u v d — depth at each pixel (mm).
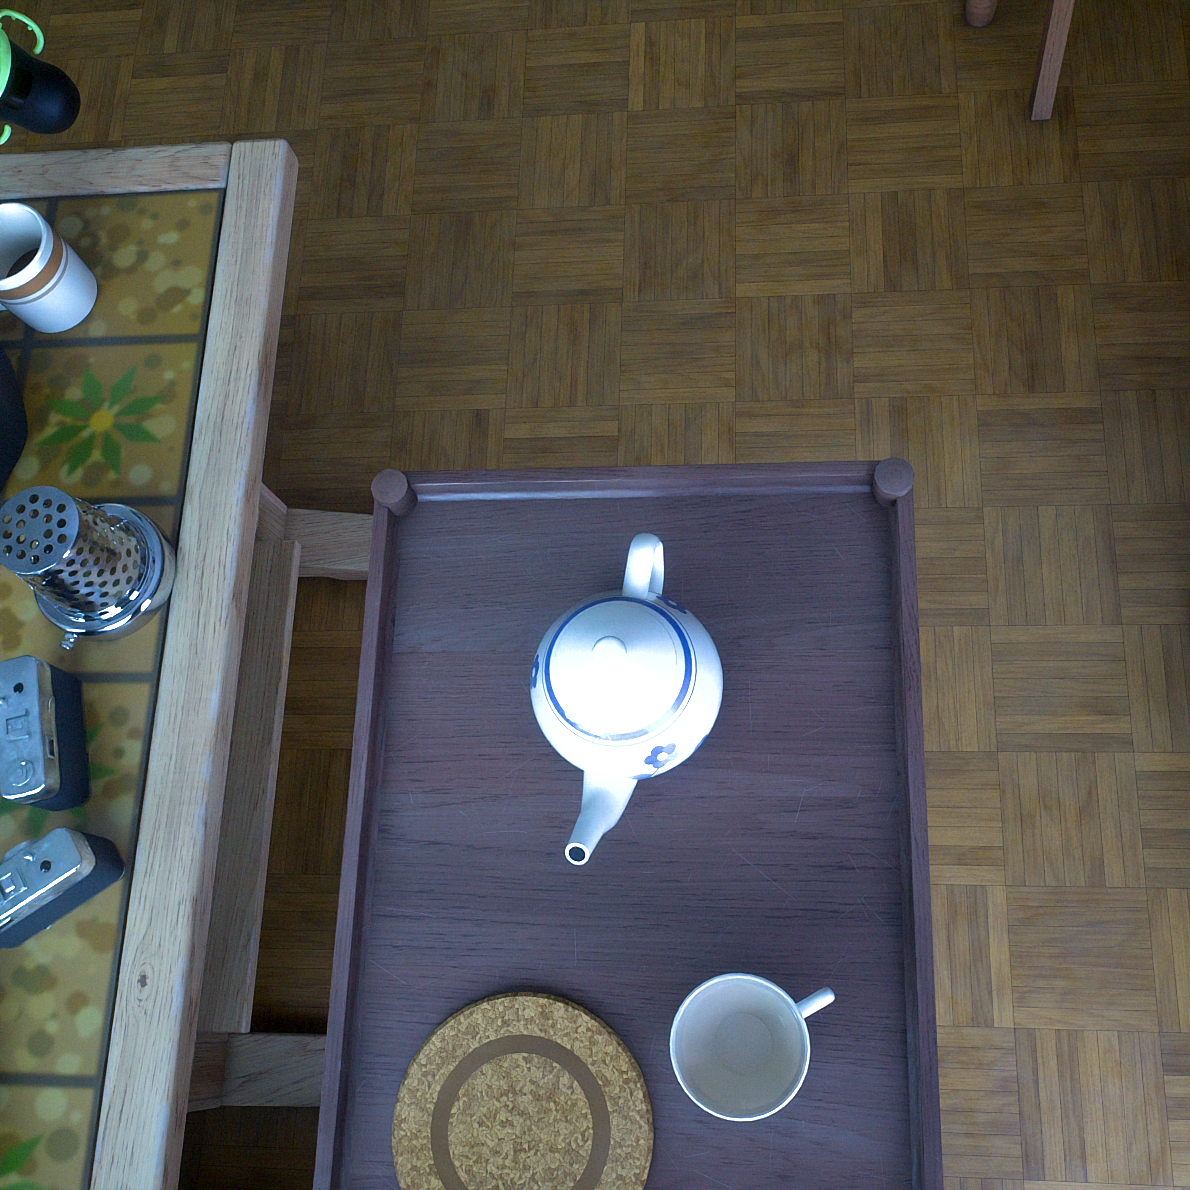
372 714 1021
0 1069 1041
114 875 1060
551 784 1005
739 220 1947
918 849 936
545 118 2045
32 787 1030
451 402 1914
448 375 1928
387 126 2077
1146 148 1901
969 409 1812
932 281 1878
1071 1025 1559
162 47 2182
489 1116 926
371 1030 965
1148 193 1879
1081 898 1601
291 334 1982
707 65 2038
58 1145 1017
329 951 1693
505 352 1928
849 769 980
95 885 1051
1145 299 1830
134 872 1077
